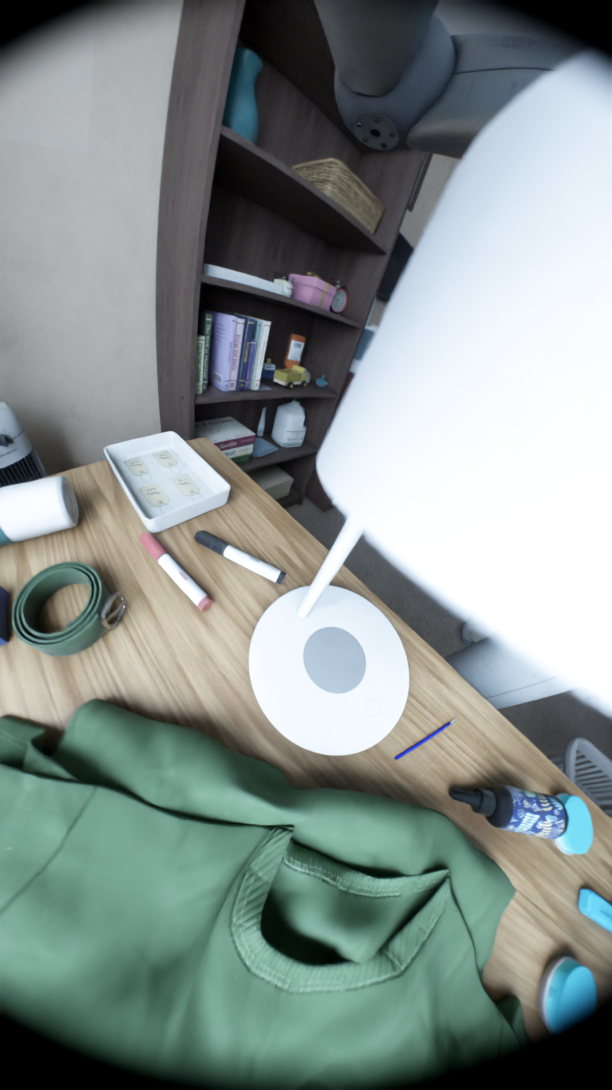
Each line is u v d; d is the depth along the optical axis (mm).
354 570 1372
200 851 99
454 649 1153
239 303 761
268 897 97
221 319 629
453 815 162
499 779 189
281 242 666
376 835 124
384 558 1503
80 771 114
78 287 440
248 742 186
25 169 191
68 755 122
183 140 259
